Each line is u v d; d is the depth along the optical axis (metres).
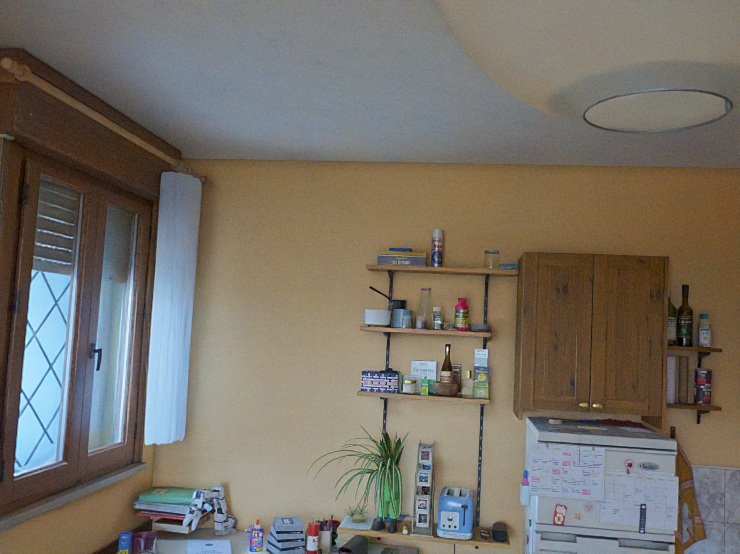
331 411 3.639
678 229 3.486
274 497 3.640
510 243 3.589
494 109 2.760
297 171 3.771
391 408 3.599
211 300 3.774
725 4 0.446
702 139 3.021
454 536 3.218
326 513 3.598
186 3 1.970
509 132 3.062
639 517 2.819
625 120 0.684
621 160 3.440
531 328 3.188
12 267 2.506
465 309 3.406
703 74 0.496
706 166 3.473
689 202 3.489
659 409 3.087
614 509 2.835
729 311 3.422
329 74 2.468
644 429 3.112
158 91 2.747
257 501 3.650
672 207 3.498
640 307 3.135
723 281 3.437
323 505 3.604
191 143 3.531
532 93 0.584
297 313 3.706
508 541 3.258
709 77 0.499
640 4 0.457
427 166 3.679
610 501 2.839
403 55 2.264
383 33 2.104
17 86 2.344
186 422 3.736
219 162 3.833
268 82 2.582
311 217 3.739
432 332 3.355
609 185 3.548
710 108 0.658
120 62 2.454
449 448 3.544
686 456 3.349
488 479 3.506
